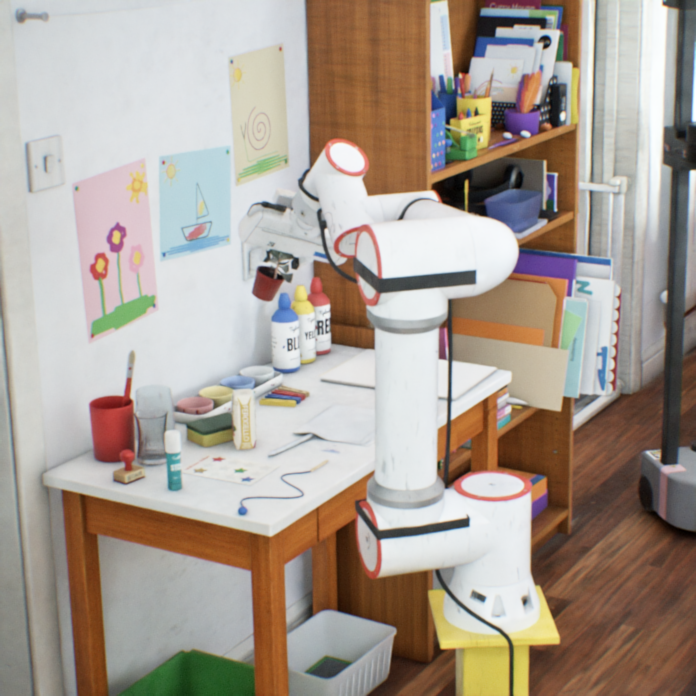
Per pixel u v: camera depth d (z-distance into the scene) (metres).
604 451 4.924
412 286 2.251
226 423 2.988
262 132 3.343
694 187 5.479
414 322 2.273
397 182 3.411
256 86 3.302
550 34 3.939
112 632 3.131
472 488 2.455
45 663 2.940
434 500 2.382
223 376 3.342
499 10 4.022
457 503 2.425
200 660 3.183
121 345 3.035
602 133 5.232
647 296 5.472
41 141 2.756
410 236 2.253
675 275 4.210
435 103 3.452
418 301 2.264
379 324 2.290
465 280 2.272
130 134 2.974
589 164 5.266
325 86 3.440
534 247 4.164
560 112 3.928
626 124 5.182
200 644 3.402
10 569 2.884
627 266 5.308
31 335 2.788
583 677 3.595
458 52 4.011
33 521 2.858
